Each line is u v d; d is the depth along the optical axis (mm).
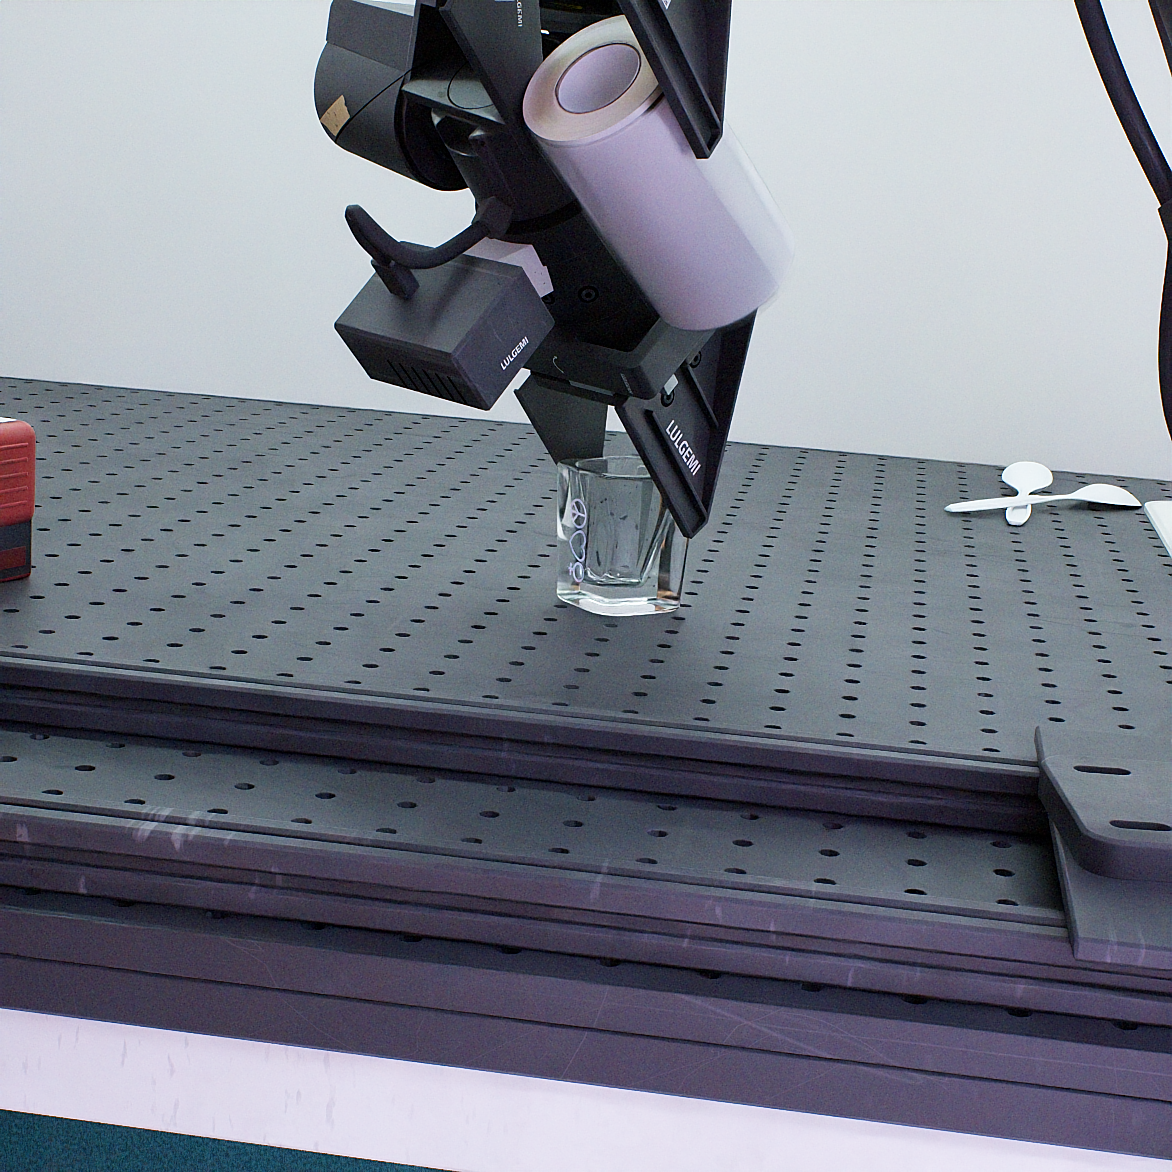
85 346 1470
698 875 541
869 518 1174
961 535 1143
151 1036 556
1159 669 877
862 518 1172
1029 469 1314
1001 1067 511
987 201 1361
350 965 531
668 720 679
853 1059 516
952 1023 513
